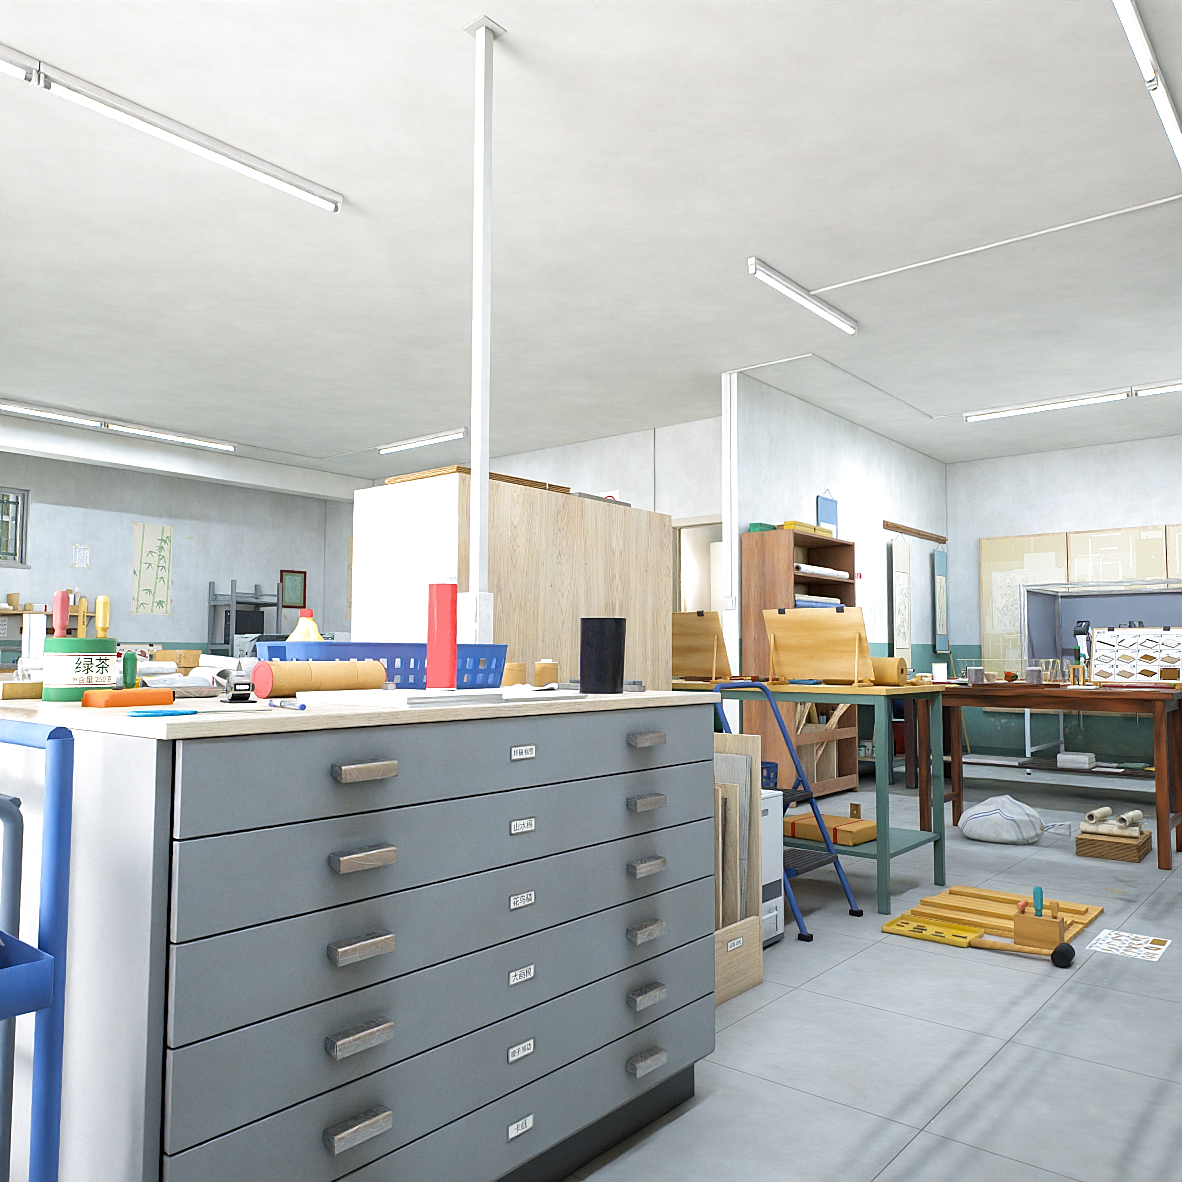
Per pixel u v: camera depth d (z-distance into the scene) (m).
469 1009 1.549
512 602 3.184
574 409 7.637
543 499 3.322
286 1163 1.285
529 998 1.656
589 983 1.789
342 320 5.619
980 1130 1.981
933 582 9.337
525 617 3.230
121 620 9.417
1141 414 7.732
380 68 3.200
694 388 7.024
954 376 6.700
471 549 2.888
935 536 9.293
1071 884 4.123
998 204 4.148
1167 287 5.073
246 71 3.219
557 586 3.362
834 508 7.650
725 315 5.514
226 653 10.258
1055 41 3.048
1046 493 9.092
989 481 9.435
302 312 5.489
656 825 1.963
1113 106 3.406
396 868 1.446
